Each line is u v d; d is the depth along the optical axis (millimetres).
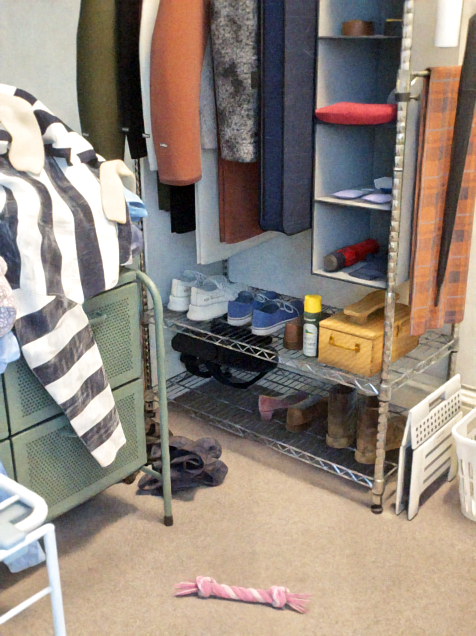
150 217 2534
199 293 2420
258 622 1745
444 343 2331
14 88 1723
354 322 2087
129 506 2173
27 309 1611
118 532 2062
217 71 1940
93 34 2056
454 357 2310
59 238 1633
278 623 1741
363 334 2012
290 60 1820
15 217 1531
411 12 1678
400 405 2512
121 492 2239
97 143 2159
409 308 2184
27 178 1583
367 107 1819
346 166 2087
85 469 1886
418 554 1962
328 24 1882
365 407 2109
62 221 1628
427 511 2134
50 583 811
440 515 2116
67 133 1667
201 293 2420
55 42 2561
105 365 1886
